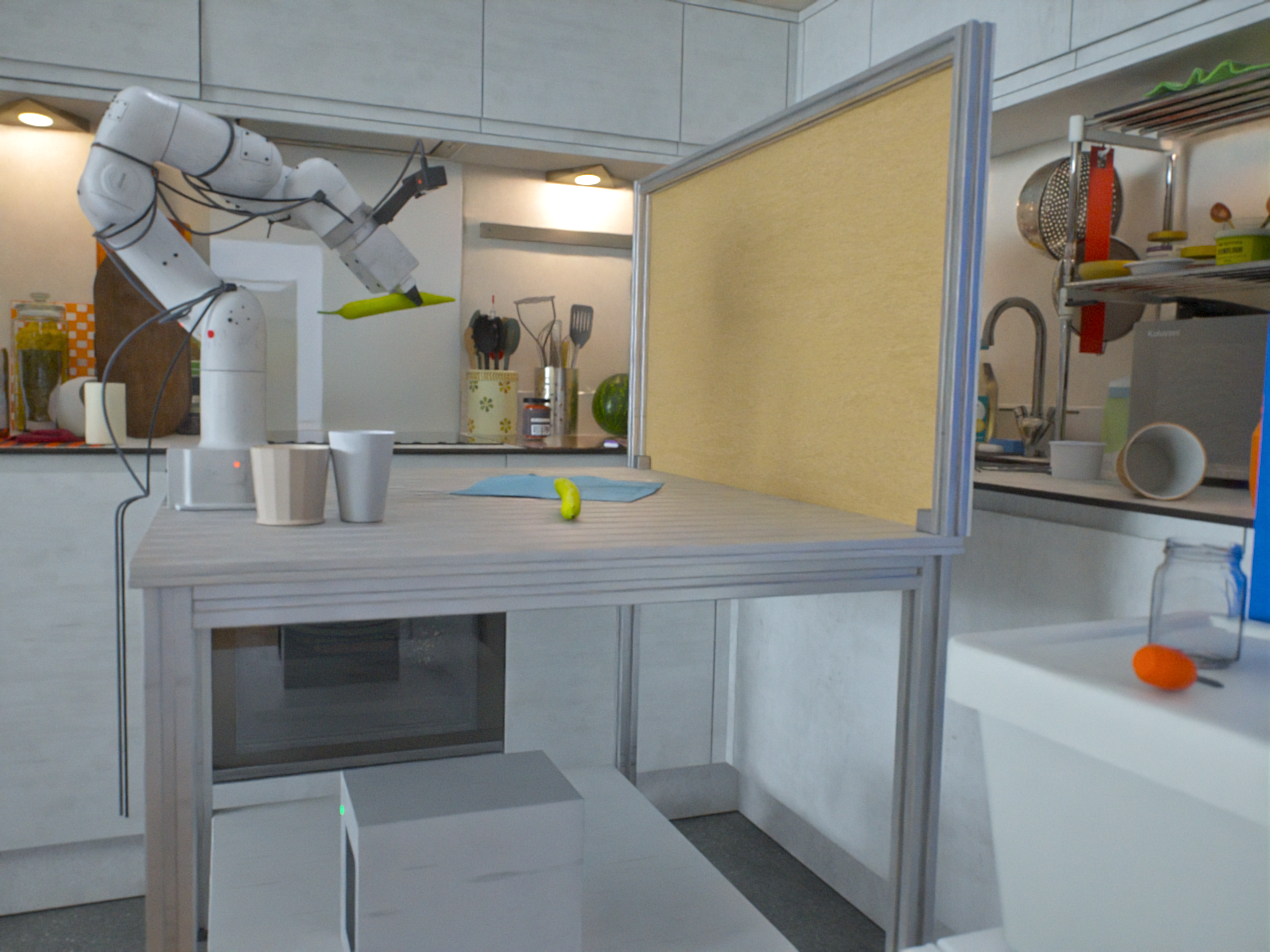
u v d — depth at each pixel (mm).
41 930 1947
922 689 1242
